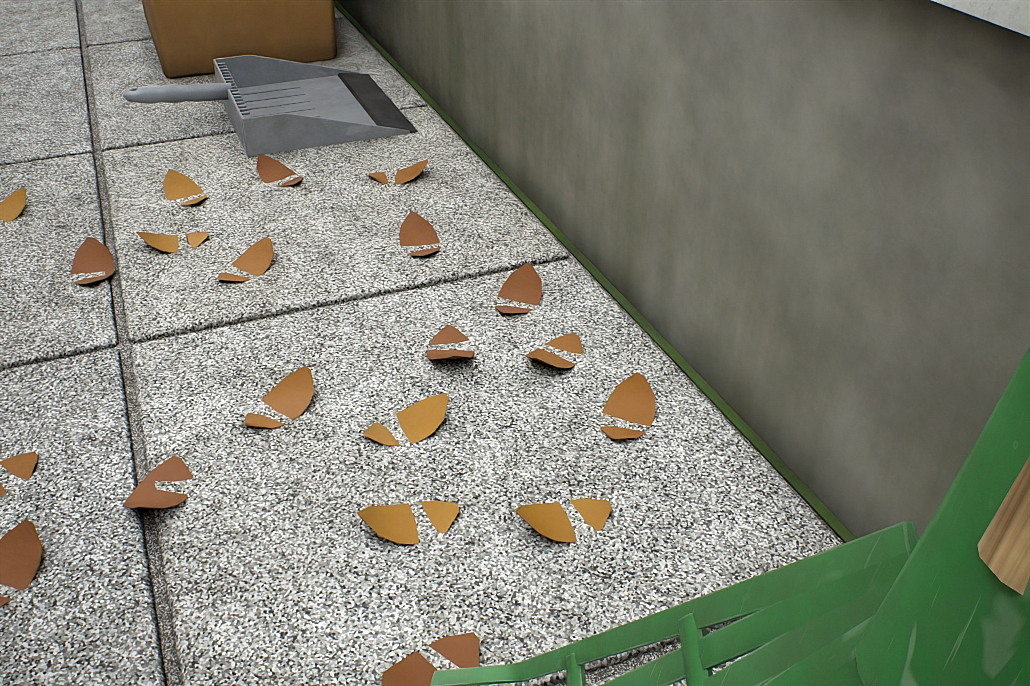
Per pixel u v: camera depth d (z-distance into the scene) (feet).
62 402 2.541
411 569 2.073
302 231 3.348
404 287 3.063
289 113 4.239
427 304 2.961
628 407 2.532
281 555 2.102
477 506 2.235
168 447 2.395
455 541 2.143
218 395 2.573
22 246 3.247
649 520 2.202
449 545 2.133
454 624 1.952
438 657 1.885
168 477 2.302
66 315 2.892
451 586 2.035
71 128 4.121
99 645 1.896
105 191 3.650
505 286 3.028
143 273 3.102
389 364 2.698
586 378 2.652
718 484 2.303
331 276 3.095
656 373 2.674
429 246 3.266
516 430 2.465
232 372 2.660
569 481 2.308
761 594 0.864
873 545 0.719
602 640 1.214
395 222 3.409
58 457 2.359
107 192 3.621
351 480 2.304
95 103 4.393
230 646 1.900
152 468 2.331
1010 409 0.562
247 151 3.862
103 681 1.826
